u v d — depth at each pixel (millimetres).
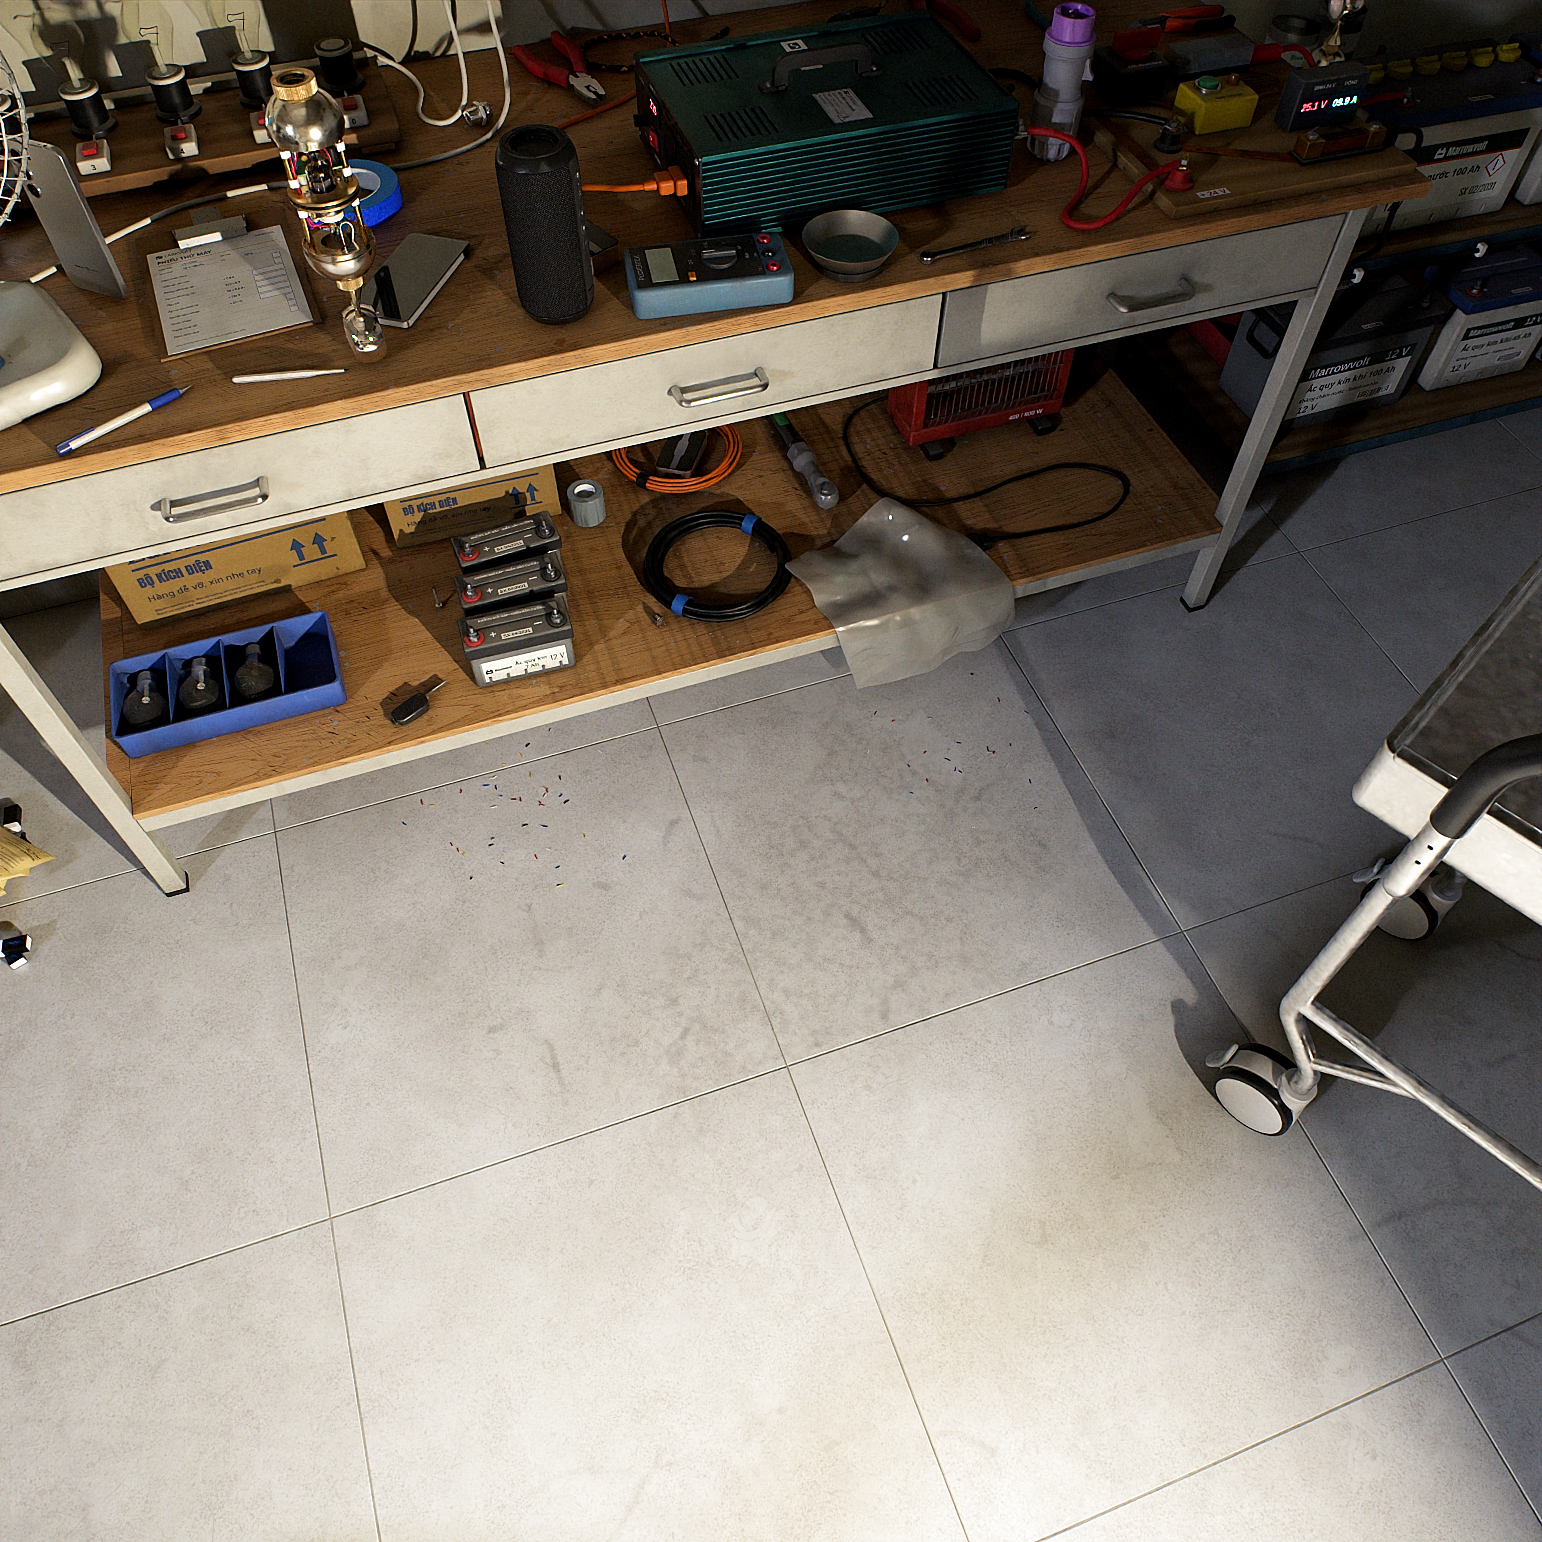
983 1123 1562
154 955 1695
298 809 1840
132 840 1630
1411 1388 1379
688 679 1767
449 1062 1607
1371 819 1838
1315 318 1620
